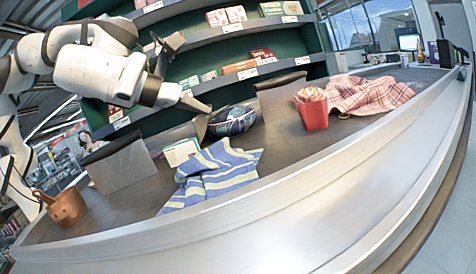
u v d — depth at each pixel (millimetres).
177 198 203
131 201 231
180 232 121
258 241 113
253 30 640
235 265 98
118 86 191
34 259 89
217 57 686
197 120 330
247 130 375
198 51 661
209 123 369
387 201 93
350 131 218
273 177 134
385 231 59
